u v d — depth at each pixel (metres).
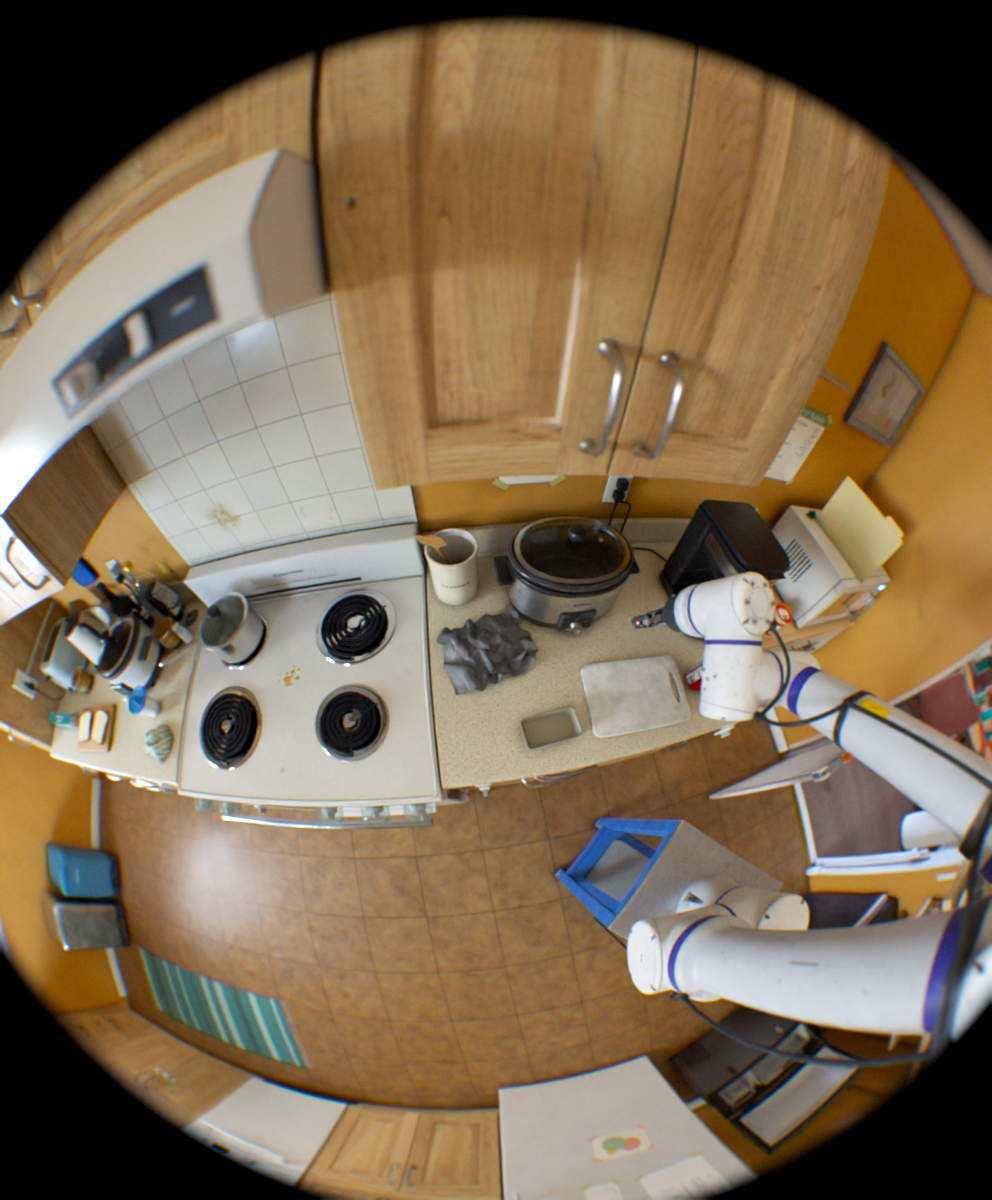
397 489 0.732
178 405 0.367
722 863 0.628
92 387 0.064
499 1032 0.784
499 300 0.214
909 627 0.763
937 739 0.161
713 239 0.144
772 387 0.299
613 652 0.831
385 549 0.806
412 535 0.798
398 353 0.242
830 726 0.328
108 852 0.784
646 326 0.245
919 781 0.162
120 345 0.061
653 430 0.359
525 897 1.194
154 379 0.292
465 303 0.212
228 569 0.722
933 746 0.151
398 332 0.223
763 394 0.310
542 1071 0.630
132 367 0.080
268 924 0.940
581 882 1.072
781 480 0.859
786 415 0.329
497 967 0.996
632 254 0.173
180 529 0.612
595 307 0.225
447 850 1.291
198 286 0.067
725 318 0.226
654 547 1.037
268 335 0.348
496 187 0.115
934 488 0.539
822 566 0.824
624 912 0.577
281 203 0.062
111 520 0.479
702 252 0.160
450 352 0.255
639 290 0.207
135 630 0.594
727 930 0.301
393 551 0.818
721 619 0.464
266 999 0.667
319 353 0.416
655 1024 0.772
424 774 0.657
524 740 0.708
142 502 0.492
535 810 1.413
